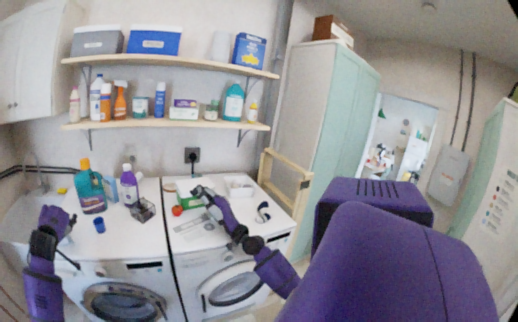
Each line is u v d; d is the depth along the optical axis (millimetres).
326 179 1439
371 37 1731
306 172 967
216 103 1212
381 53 1697
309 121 1277
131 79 932
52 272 205
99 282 522
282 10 1109
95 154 961
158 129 1152
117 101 805
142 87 991
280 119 1570
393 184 282
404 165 4192
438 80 1113
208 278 839
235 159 1550
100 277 483
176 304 799
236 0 1020
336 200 266
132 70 912
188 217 881
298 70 1331
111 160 1041
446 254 82
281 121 1559
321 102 1159
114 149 1030
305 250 1777
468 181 891
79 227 561
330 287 76
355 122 1361
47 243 224
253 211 1039
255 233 866
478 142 771
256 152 1533
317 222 291
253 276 1135
